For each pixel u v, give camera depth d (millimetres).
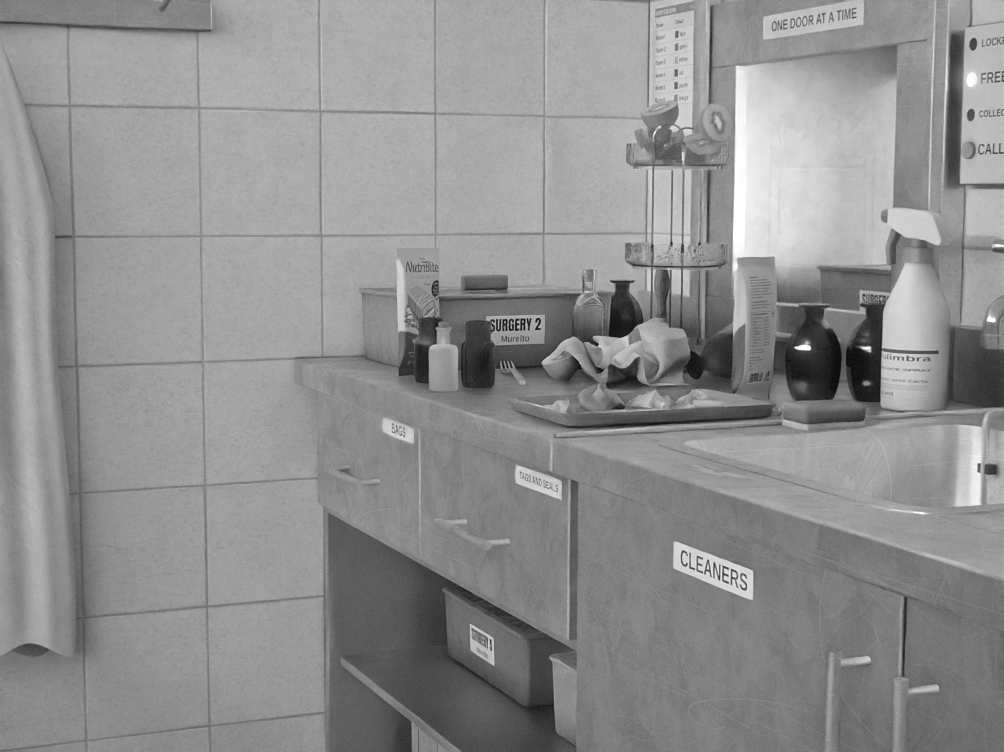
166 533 2766
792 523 1460
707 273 2801
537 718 2544
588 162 2987
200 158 2723
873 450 1973
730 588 1621
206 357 2761
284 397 2818
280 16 2747
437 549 2335
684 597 1705
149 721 2788
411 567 2920
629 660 1822
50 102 2622
